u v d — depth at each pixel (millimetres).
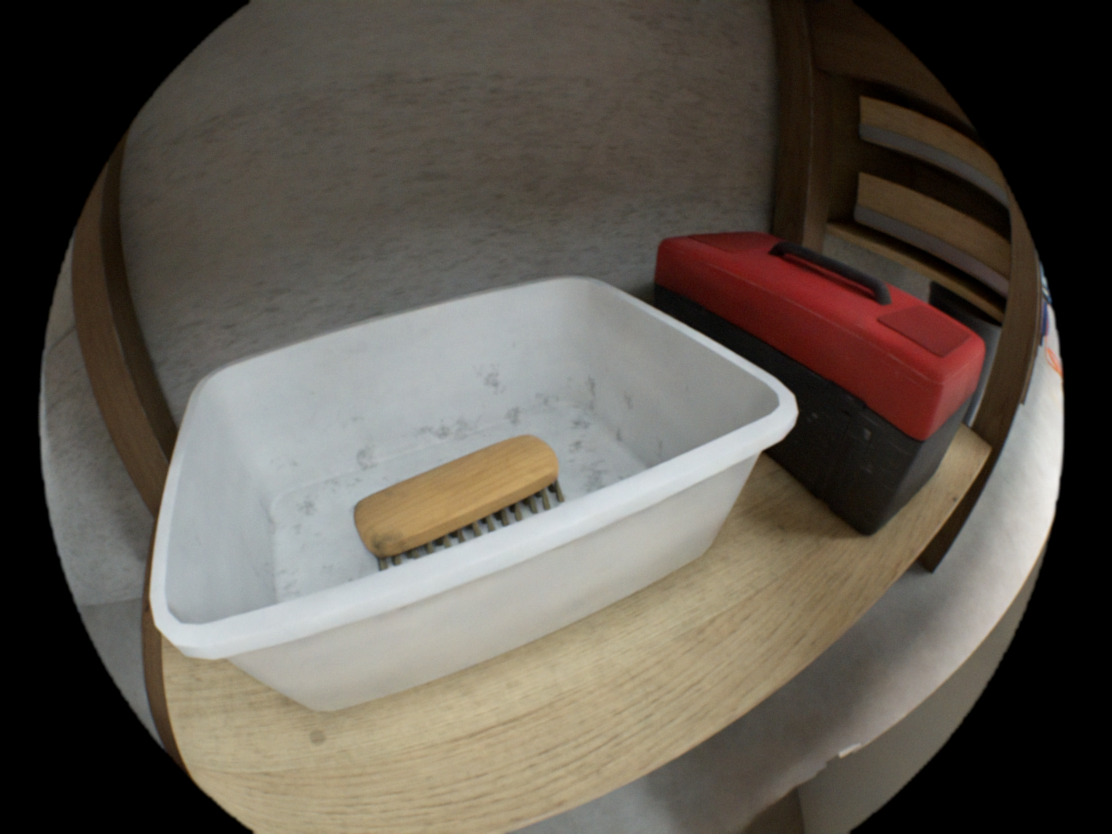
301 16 298
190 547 211
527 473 366
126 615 491
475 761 227
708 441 359
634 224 631
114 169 232
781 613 302
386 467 450
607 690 267
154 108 249
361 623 198
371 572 344
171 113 279
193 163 339
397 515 329
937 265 549
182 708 211
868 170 717
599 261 639
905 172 778
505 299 455
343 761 216
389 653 226
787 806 324
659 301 539
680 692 261
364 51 367
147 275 370
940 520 348
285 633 160
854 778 246
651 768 223
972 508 469
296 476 422
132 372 349
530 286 461
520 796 207
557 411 520
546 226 579
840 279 403
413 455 464
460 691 268
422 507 336
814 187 622
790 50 508
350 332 397
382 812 189
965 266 461
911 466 293
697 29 492
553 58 458
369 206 471
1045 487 608
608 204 599
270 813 161
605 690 268
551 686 272
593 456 456
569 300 483
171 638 140
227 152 357
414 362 438
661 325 383
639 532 269
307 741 223
